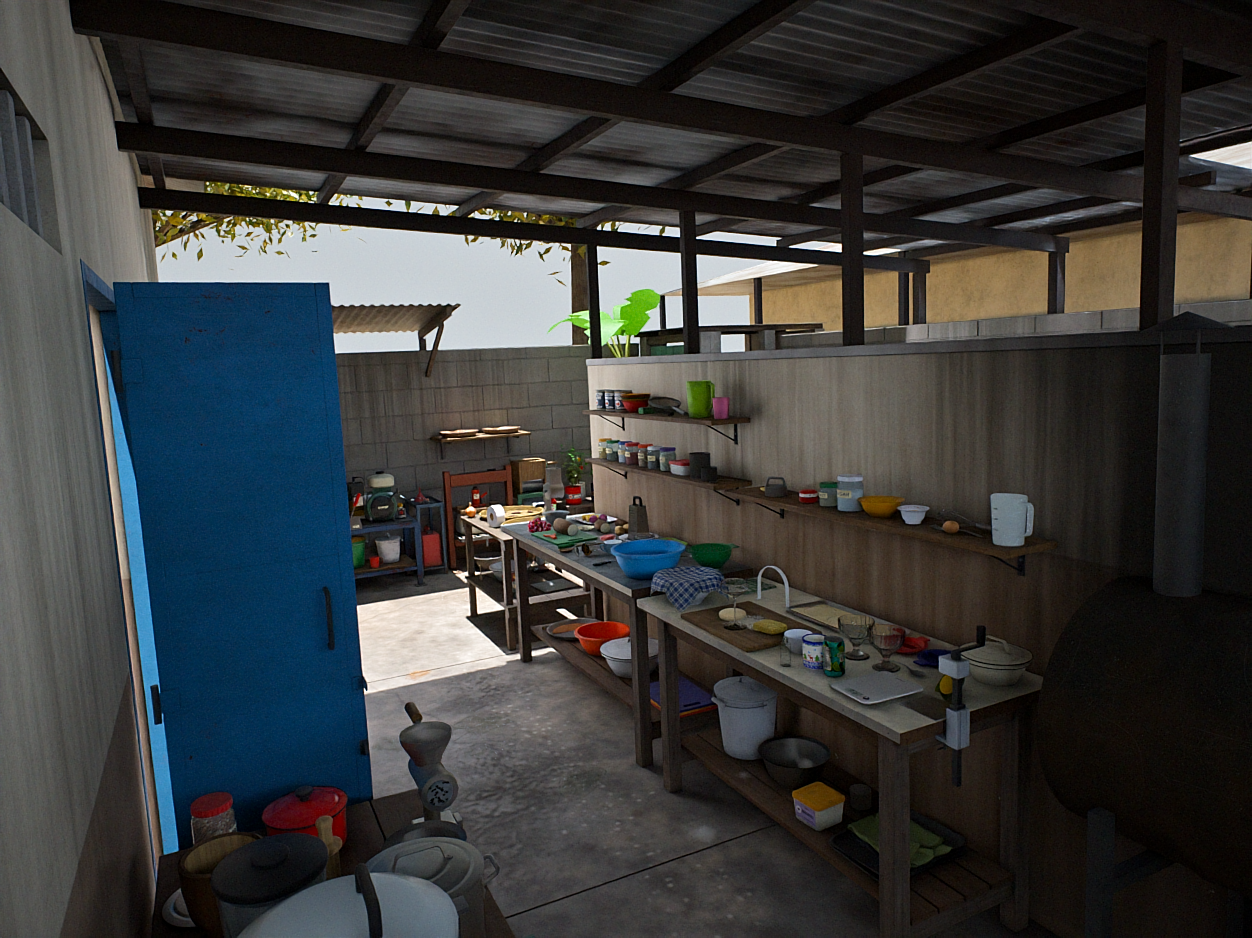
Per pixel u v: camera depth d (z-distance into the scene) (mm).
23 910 816
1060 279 5443
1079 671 1788
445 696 4685
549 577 6010
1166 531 1800
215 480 1913
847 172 3112
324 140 3594
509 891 2922
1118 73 2774
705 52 2472
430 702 4610
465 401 7911
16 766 845
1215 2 2247
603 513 5337
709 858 3062
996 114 3182
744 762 3358
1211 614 1701
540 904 2844
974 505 2715
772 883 2902
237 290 1897
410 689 4810
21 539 967
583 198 3926
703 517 4240
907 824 2346
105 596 1587
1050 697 1826
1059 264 5426
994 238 5155
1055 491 2448
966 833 2876
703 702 3872
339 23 2402
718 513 4109
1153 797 1636
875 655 2760
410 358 7647
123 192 3147
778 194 4579
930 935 2611
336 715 2082
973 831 2847
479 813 3441
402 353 7610
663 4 2271
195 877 1409
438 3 2195
